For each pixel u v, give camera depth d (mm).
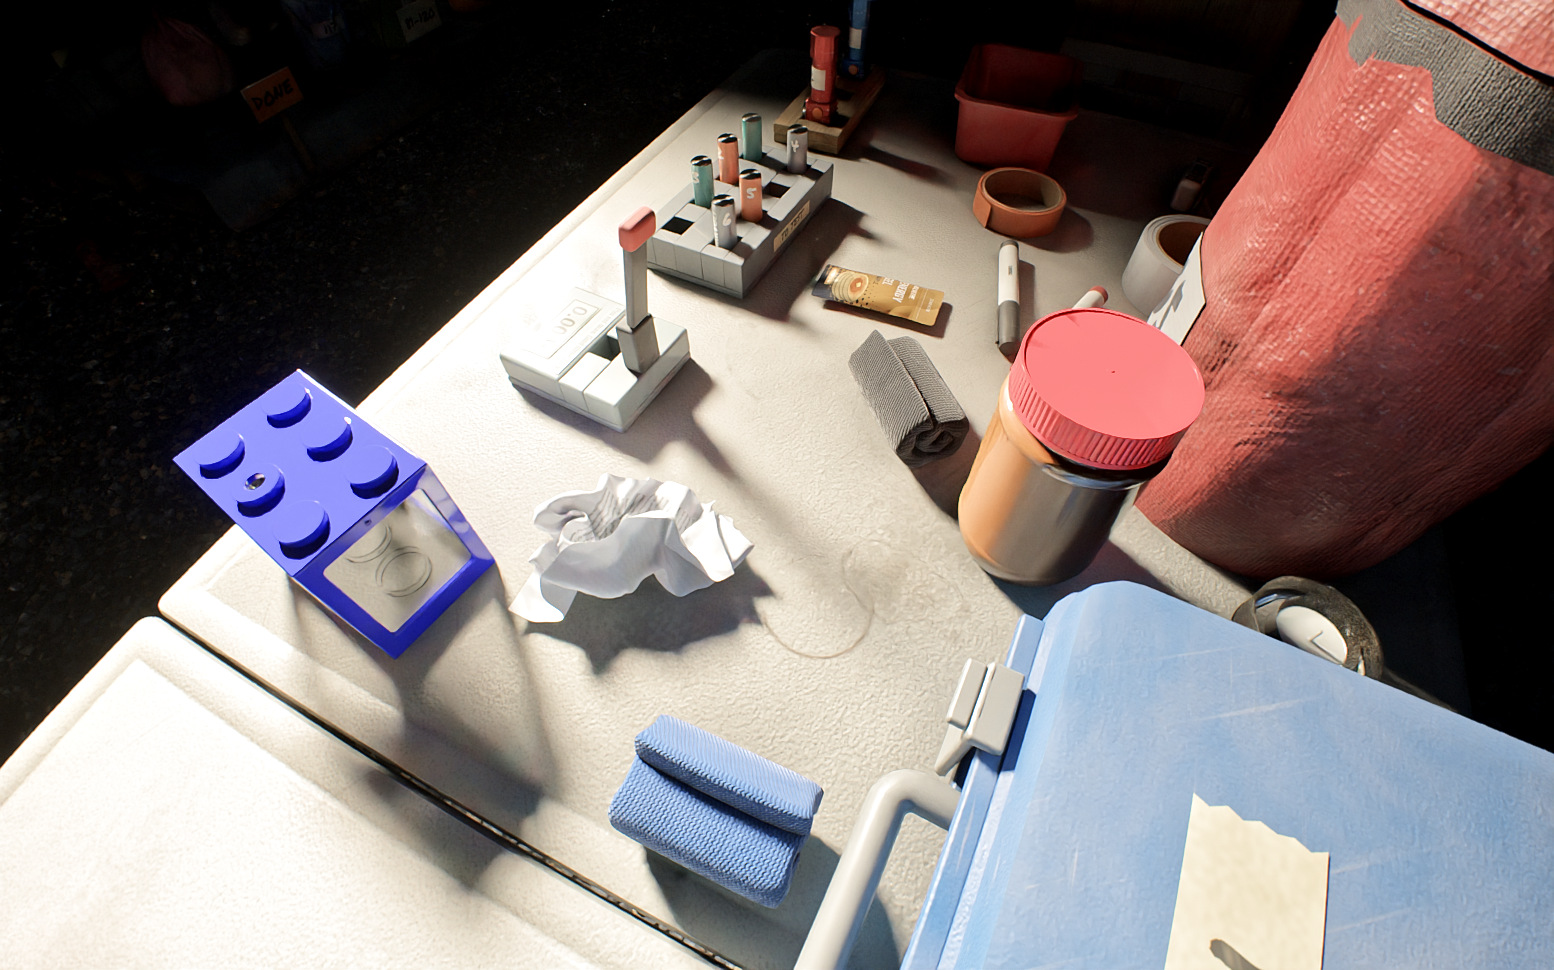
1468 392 257
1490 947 182
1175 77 1245
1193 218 556
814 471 449
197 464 322
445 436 464
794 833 281
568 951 288
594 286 564
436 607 376
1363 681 236
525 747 340
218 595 387
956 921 214
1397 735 222
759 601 391
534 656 369
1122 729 225
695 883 305
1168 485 394
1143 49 1319
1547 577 1224
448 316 1656
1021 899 195
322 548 294
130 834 307
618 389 451
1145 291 540
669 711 352
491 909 296
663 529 384
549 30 2707
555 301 552
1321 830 204
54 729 335
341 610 317
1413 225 233
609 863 309
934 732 347
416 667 364
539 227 1883
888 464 453
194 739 336
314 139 1997
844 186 662
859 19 715
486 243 1842
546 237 608
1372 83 236
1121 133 742
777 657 371
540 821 319
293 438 332
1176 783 214
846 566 406
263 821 314
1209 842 203
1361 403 288
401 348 1587
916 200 648
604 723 348
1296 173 277
